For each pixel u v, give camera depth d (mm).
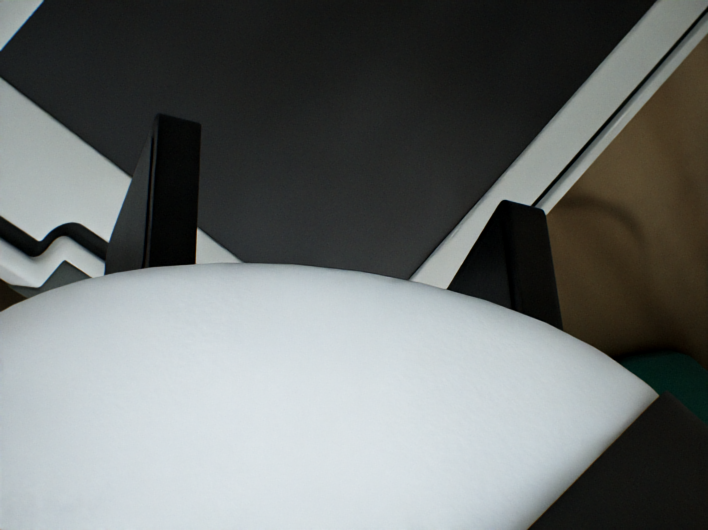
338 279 121
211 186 197
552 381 120
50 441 108
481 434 112
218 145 194
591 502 105
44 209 183
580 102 230
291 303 116
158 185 138
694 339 344
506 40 214
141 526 103
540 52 220
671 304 330
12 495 106
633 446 115
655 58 235
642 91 238
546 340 124
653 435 119
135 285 118
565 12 218
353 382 112
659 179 302
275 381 110
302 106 199
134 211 144
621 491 109
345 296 118
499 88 219
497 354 119
